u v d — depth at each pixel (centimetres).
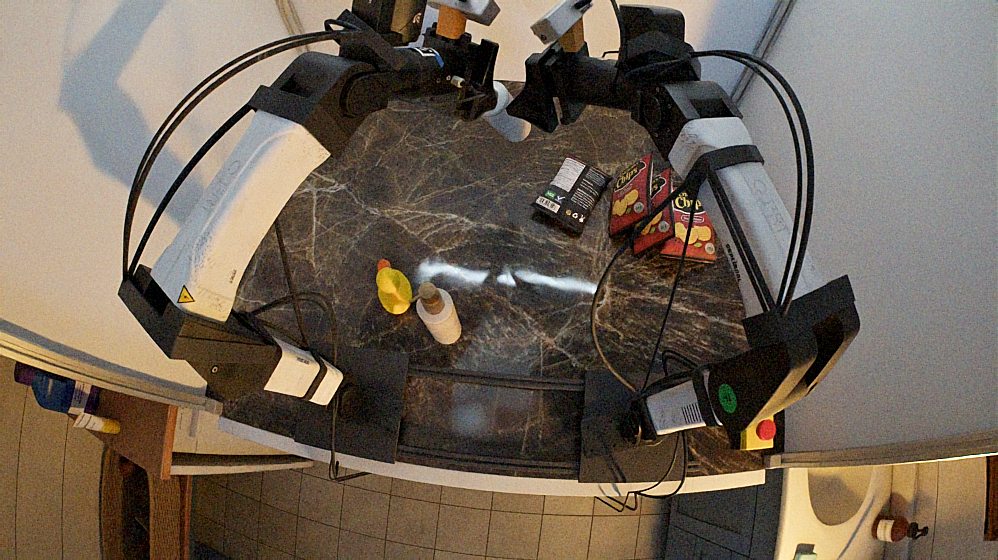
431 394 67.0
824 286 20.5
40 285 27.0
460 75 38.9
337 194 83.9
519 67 92.9
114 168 39.2
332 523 131.5
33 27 16.7
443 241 78.6
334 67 26.1
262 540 125.7
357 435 61.6
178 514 90.2
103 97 33.2
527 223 79.9
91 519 67.9
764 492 72.7
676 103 27.5
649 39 29.0
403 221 80.6
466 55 37.3
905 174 34.2
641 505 133.5
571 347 69.9
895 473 57.0
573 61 38.1
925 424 26.9
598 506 134.4
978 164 19.9
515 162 86.1
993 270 18.7
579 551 127.2
